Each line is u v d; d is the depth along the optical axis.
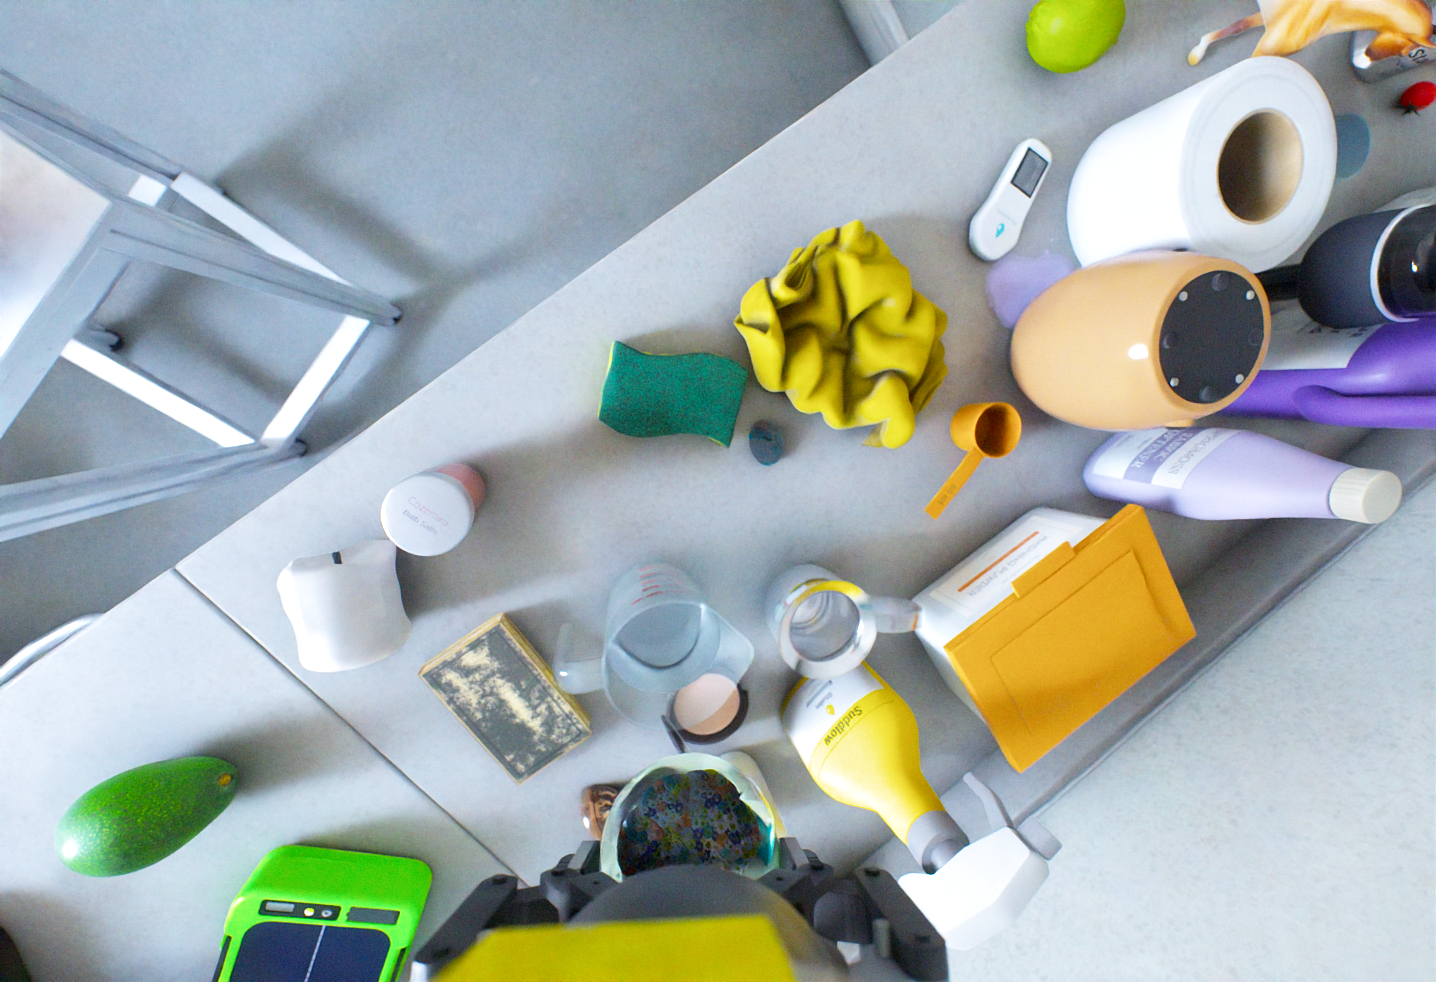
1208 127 0.440
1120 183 0.487
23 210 0.471
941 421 0.550
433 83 1.179
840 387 0.477
